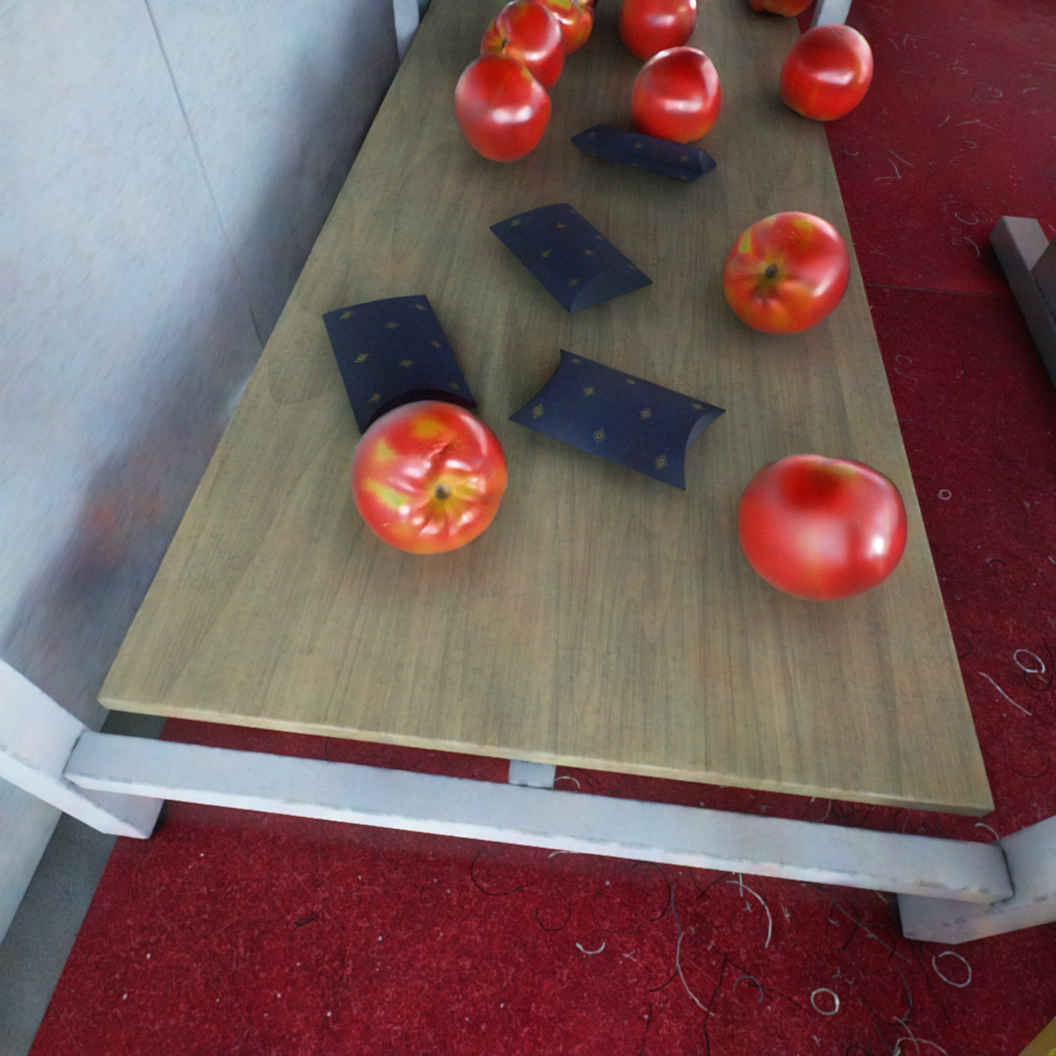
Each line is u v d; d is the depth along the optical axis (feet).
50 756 1.499
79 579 1.992
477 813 1.516
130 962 1.829
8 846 1.831
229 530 1.836
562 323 2.339
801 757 1.546
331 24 3.347
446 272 2.474
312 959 1.845
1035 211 3.970
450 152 2.928
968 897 1.502
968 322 3.401
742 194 2.815
